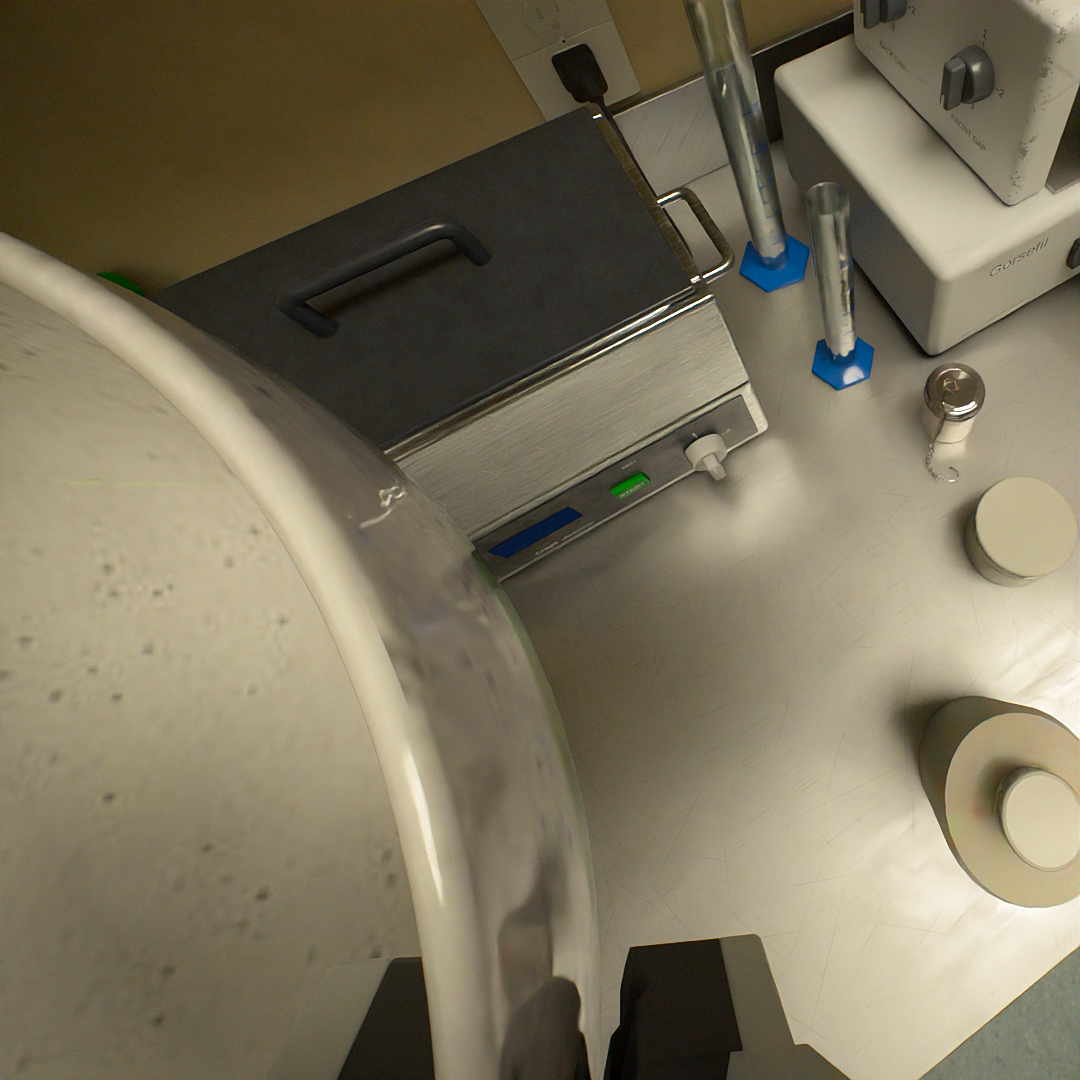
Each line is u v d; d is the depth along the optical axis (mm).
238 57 364
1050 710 399
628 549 457
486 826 52
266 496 53
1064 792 242
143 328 57
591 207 334
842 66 478
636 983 64
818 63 481
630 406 350
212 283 325
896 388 502
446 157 473
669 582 445
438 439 287
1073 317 521
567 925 61
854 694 409
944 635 421
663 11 474
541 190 341
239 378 61
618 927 363
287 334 309
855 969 349
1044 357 507
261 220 439
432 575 64
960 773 270
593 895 76
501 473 335
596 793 392
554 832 64
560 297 310
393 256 291
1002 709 287
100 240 399
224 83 370
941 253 398
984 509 397
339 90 403
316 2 364
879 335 524
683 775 394
